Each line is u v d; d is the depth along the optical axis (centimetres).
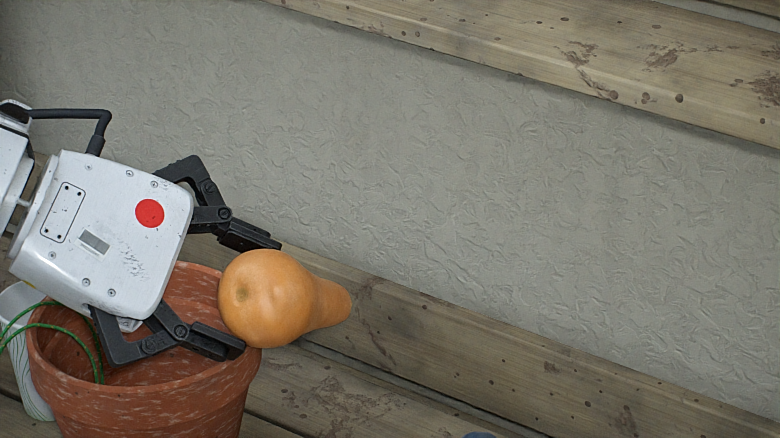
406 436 156.5
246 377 140.3
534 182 152.8
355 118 161.2
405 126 158.3
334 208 167.9
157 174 123.5
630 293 152.4
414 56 154.1
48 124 186.0
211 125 172.2
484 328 154.8
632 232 149.3
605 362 150.2
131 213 120.1
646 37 123.1
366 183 164.1
